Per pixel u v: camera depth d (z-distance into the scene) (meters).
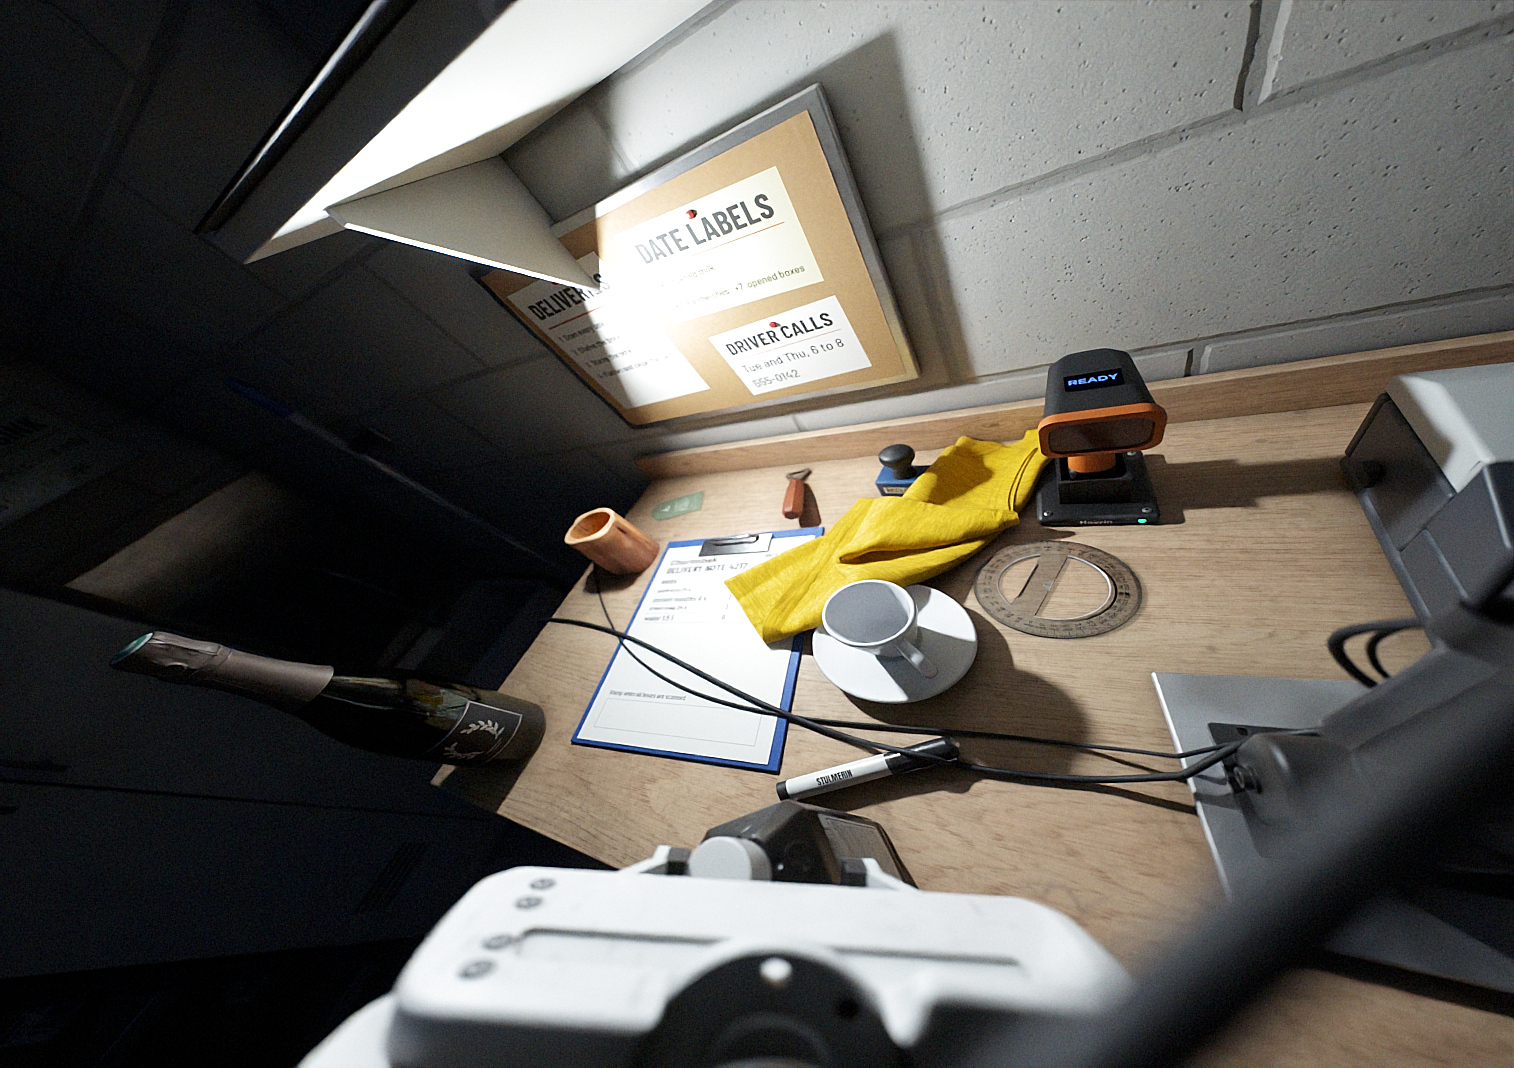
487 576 1.849
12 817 0.741
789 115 0.342
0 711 0.740
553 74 0.289
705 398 0.627
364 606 1.540
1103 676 0.345
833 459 0.674
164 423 1.223
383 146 0.261
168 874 0.862
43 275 0.768
